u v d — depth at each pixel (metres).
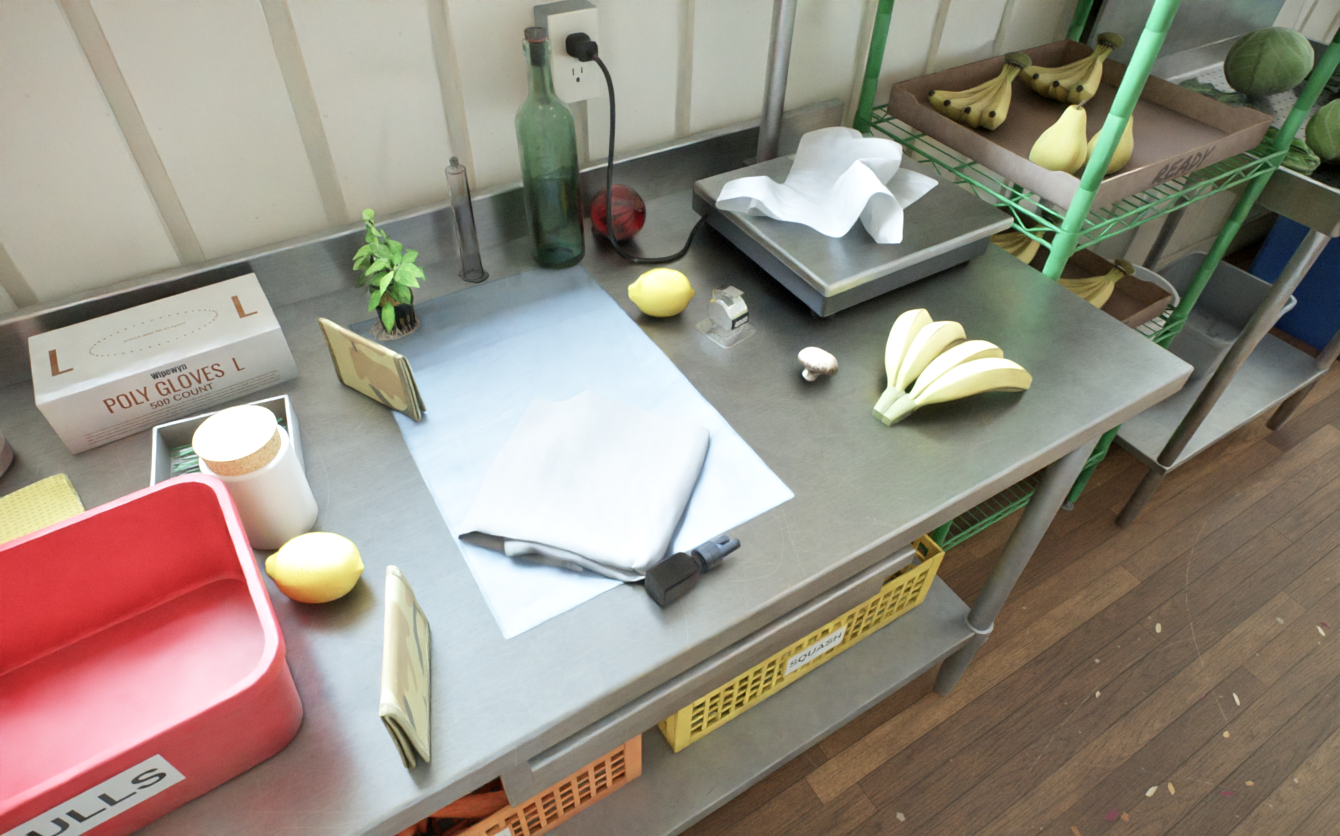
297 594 0.679
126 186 0.885
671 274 0.988
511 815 1.105
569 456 0.806
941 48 1.431
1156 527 1.922
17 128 0.802
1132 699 1.604
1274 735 1.556
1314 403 2.254
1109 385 0.944
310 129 0.963
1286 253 2.394
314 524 0.775
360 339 0.835
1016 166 1.182
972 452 0.860
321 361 0.949
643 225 1.131
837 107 1.329
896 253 0.997
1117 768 1.504
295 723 0.616
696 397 0.914
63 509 0.768
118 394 0.821
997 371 0.870
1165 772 1.500
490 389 0.918
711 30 1.157
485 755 0.617
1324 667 1.663
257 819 0.581
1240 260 2.785
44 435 0.854
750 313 1.033
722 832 1.410
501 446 0.853
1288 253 2.390
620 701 0.677
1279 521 1.943
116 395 0.821
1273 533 1.916
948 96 1.311
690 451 0.827
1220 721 1.574
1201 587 1.800
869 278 0.973
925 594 1.432
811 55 1.283
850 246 1.007
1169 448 1.734
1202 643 1.698
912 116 1.321
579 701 0.650
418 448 0.849
